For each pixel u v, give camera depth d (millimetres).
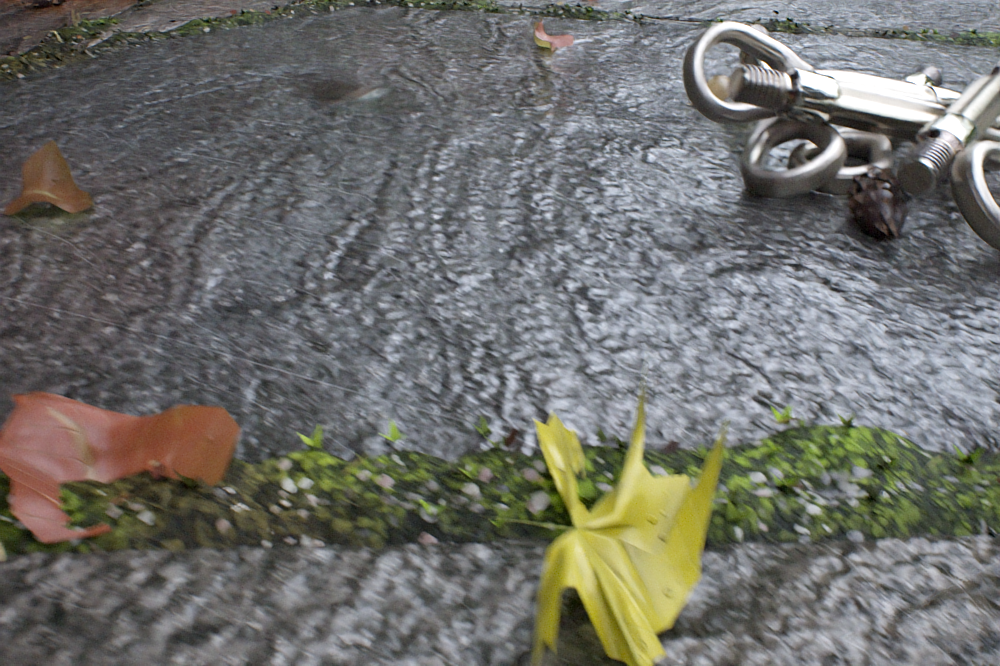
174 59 733
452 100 621
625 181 487
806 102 448
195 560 252
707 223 439
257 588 243
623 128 564
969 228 429
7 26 851
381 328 358
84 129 580
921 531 259
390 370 331
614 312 366
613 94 628
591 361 334
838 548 253
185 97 639
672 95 623
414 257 412
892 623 230
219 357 341
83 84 672
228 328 360
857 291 378
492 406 311
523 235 430
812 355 336
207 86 662
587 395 316
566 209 457
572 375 327
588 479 265
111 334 357
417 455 286
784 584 242
